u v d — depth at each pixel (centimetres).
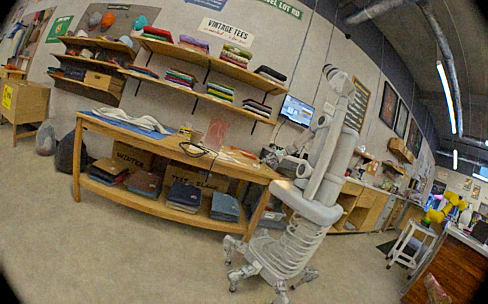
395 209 242.4
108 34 112.4
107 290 40.9
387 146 244.1
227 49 121.8
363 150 216.6
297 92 180.5
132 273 61.1
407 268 109.3
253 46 157.9
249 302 71.9
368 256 148.4
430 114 306.7
